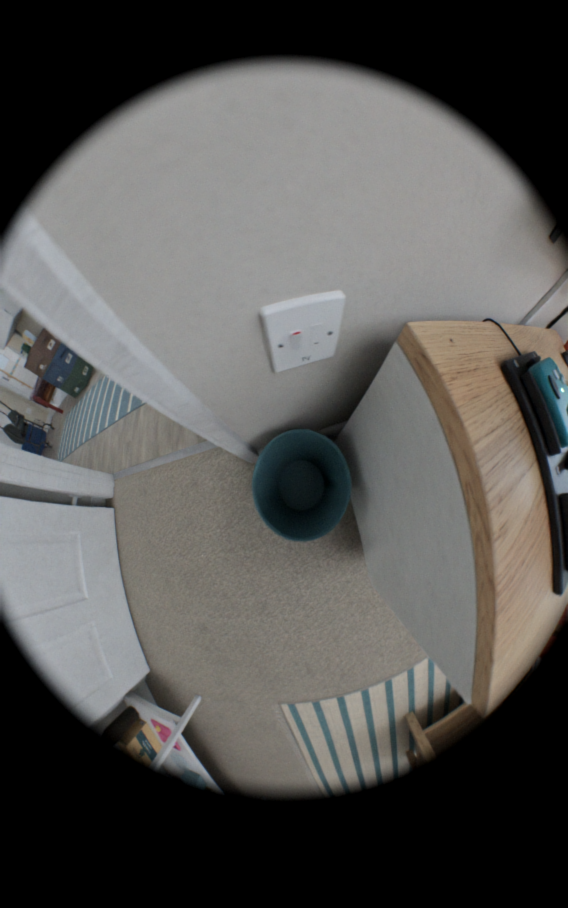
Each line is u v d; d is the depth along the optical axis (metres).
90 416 0.874
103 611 0.282
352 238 0.086
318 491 0.540
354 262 0.105
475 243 0.059
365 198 0.057
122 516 0.585
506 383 0.082
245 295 0.117
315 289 0.126
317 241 0.088
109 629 0.255
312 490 0.543
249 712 0.227
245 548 0.508
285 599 0.436
